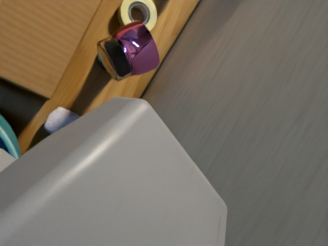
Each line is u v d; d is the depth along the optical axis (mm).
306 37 186
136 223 62
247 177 162
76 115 372
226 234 153
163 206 71
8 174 60
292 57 186
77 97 383
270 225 134
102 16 378
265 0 261
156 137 74
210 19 355
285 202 134
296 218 126
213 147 204
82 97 385
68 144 62
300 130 149
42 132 372
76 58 373
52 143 67
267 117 175
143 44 253
